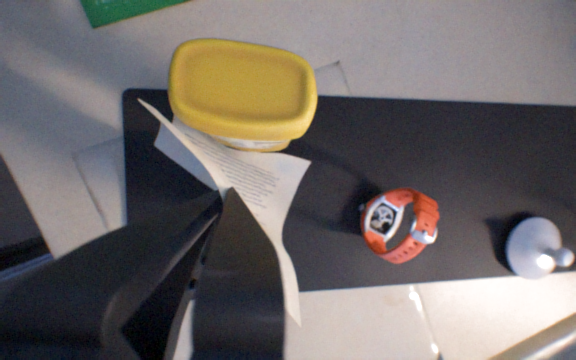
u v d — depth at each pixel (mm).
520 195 292
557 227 302
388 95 265
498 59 282
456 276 285
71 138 225
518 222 293
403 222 272
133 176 231
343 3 253
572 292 314
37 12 216
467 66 277
